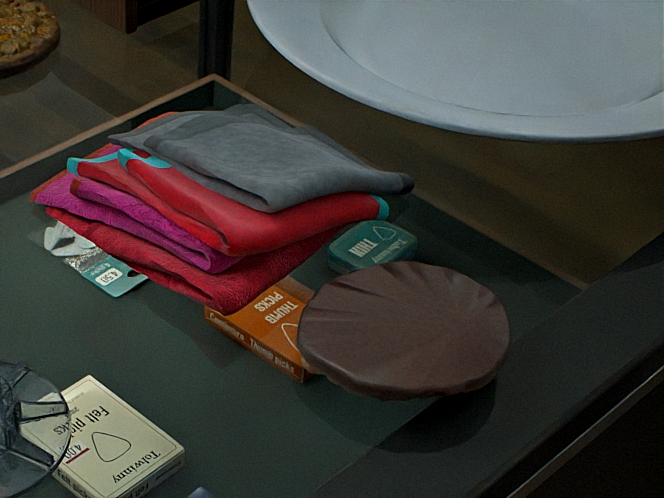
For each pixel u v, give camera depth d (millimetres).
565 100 617
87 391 797
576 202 2222
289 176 521
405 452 462
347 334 474
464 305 485
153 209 513
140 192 517
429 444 465
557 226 2167
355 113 2428
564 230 2159
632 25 670
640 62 645
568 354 504
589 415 492
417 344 468
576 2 693
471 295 490
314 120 2406
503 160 2317
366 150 2332
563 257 2102
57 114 2398
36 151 2302
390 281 499
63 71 2518
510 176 2279
